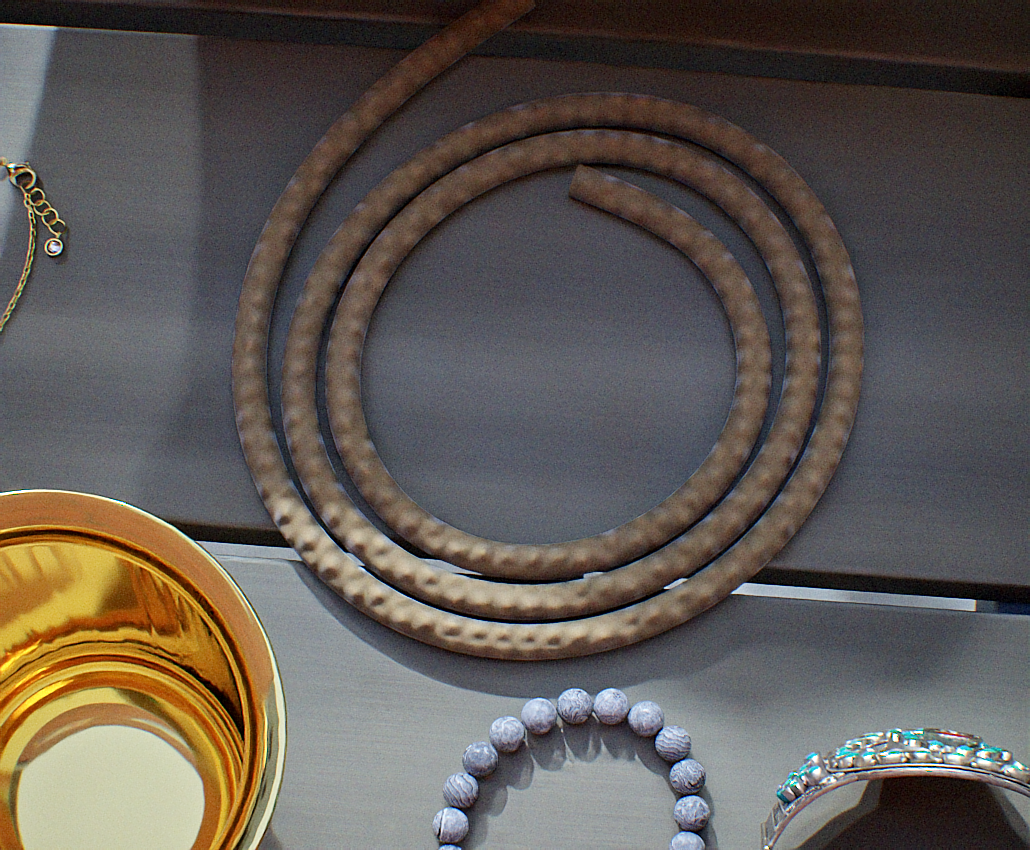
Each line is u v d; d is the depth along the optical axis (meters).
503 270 0.635
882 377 0.629
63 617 0.567
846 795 0.605
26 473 0.622
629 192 0.632
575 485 0.622
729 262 0.628
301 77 0.647
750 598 0.616
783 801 0.581
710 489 0.614
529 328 0.631
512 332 0.631
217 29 0.663
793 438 0.617
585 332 0.631
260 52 0.648
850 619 0.615
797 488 0.614
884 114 0.645
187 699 0.601
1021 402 0.628
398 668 0.611
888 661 0.612
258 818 0.493
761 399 0.620
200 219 0.638
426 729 0.608
